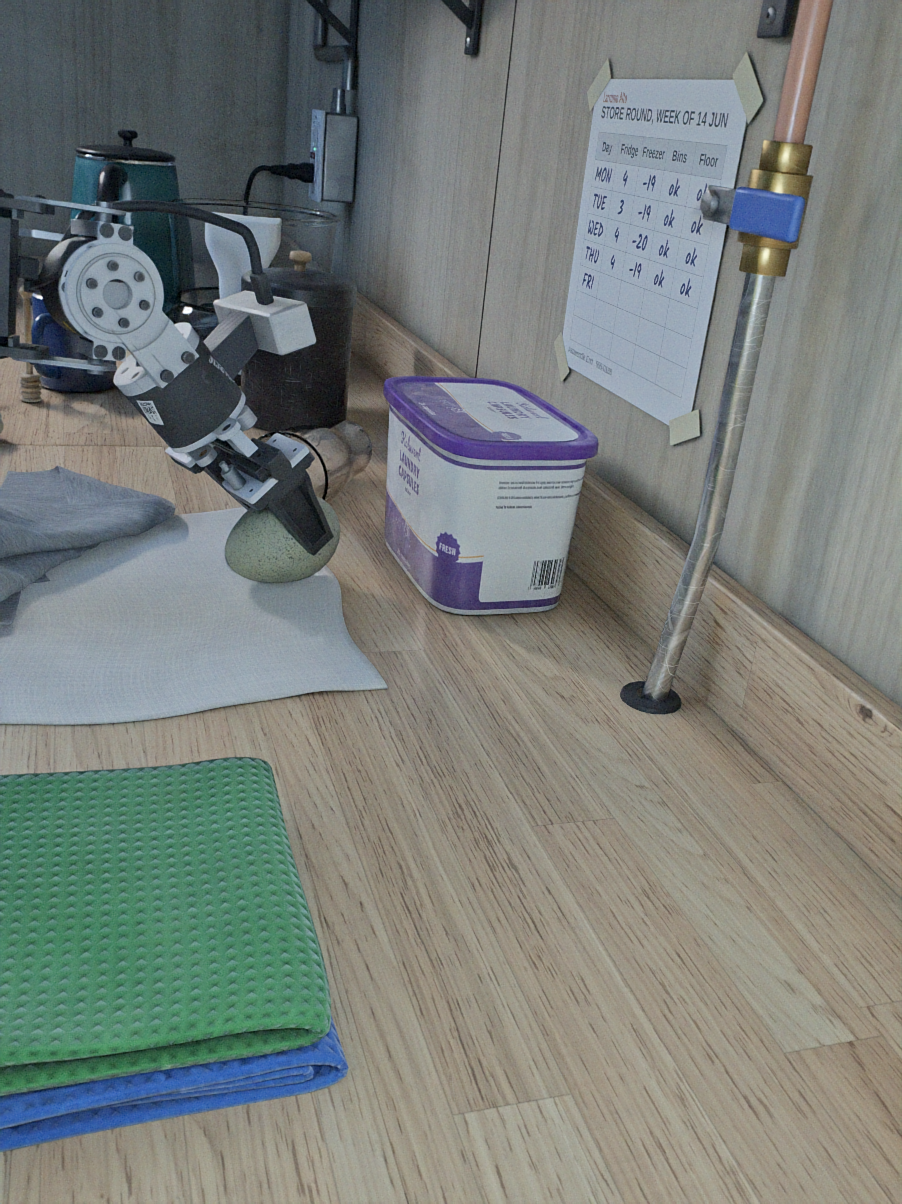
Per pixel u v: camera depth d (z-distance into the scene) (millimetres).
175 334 622
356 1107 361
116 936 376
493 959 431
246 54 1935
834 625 558
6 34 1822
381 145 1366
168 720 569
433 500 711
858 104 529
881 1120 377
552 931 449
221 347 662
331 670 633
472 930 445
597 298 801
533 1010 408
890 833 495
